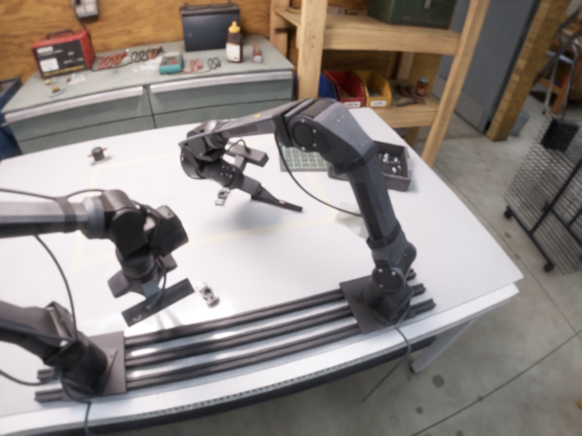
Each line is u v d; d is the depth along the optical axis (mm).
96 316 607
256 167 992
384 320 618
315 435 1093
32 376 495
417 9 1333
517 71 2330
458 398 1196
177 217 460
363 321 619
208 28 1263
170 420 896
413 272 719
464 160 2505
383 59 1888
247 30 1534
